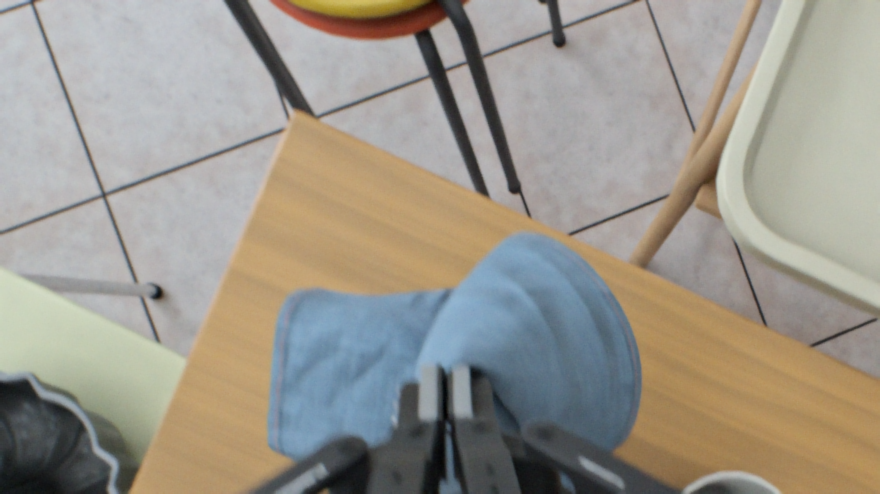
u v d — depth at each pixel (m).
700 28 1.231
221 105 1.169
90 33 1.156
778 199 0.461
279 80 0.911
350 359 0.352
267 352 0.451
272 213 0.452
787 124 0.463
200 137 1.166
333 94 1.183
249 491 0.182
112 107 1.156
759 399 0.474
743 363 0.473
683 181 0.921
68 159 1.150
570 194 1.209
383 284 0.457
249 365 0.450
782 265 0.452
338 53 1.185
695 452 0.470
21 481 0.672
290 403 0.351
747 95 0.447
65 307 0.717
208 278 1.162
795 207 0.462
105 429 0.658
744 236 0.448
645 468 0.467
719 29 1.234
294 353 0.352
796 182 0.462
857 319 1.242
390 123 1.189
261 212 0.452
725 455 0.471
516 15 1.208
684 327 0.471
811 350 0.477
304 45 1.181
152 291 1.125
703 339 0.472
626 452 0.466
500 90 1.204
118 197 1.154
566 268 0.345
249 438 0.449
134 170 1.157
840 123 0.465
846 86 0.466
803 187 0.463
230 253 1.166
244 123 1.171
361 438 0.205
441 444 0.223
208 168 1.166
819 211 0.463
